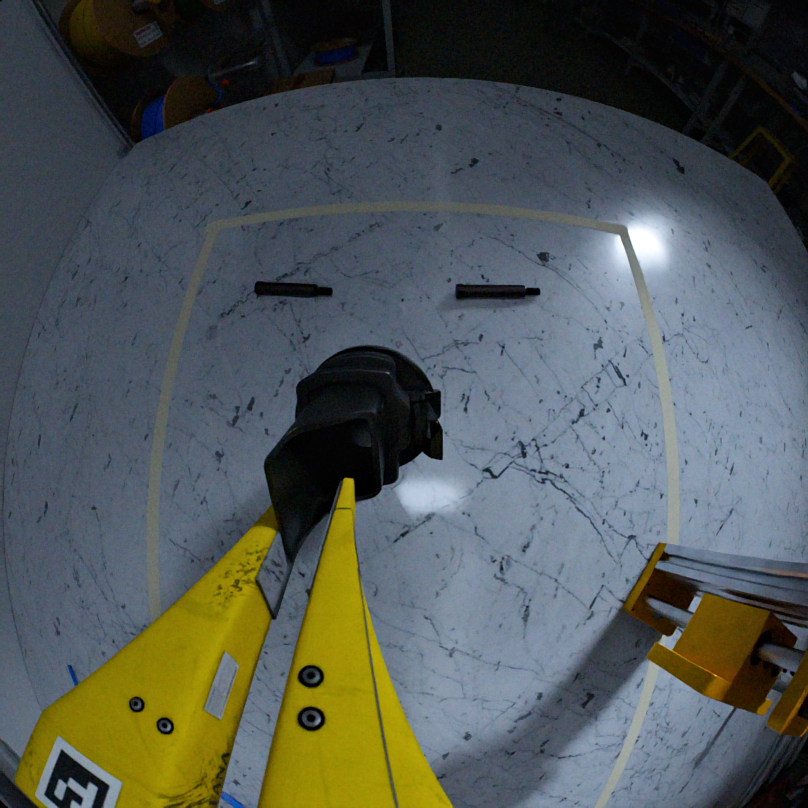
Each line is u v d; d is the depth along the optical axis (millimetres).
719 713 120
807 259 244
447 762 147
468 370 219
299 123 309
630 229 247
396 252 245
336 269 244
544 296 230
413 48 1718
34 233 233
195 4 333
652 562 173
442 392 216
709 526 178
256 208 270
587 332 222
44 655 158
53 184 235
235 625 56
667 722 132
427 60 1622
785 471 178
